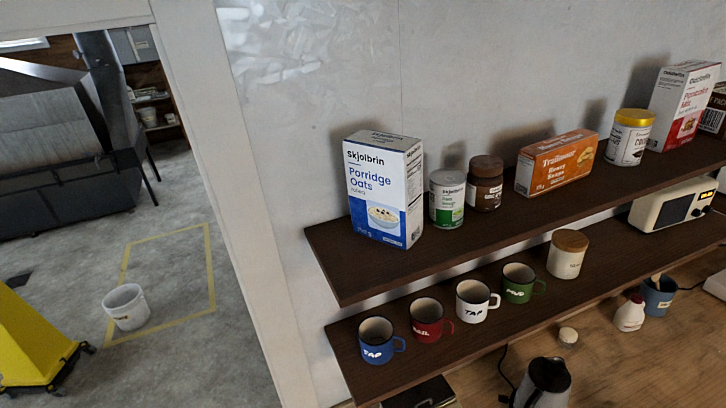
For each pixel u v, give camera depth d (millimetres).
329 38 689
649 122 912
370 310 1062
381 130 820
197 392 2375
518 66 883
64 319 3008
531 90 932
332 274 715
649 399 1241
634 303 1414
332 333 1005
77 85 3752
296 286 929
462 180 767
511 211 845
